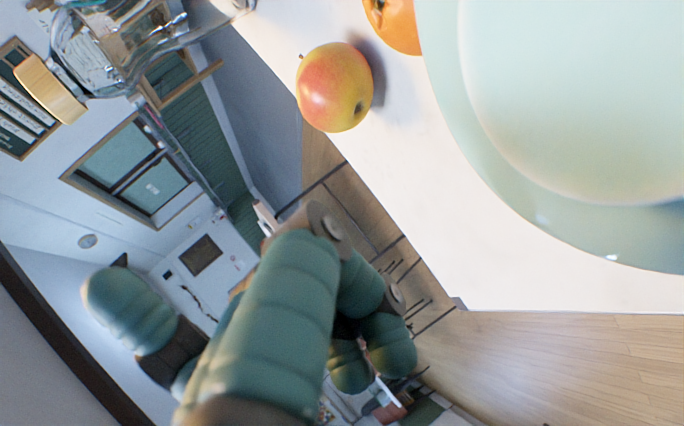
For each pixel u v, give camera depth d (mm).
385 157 253
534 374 1649
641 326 820
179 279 5508
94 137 2330
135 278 54
